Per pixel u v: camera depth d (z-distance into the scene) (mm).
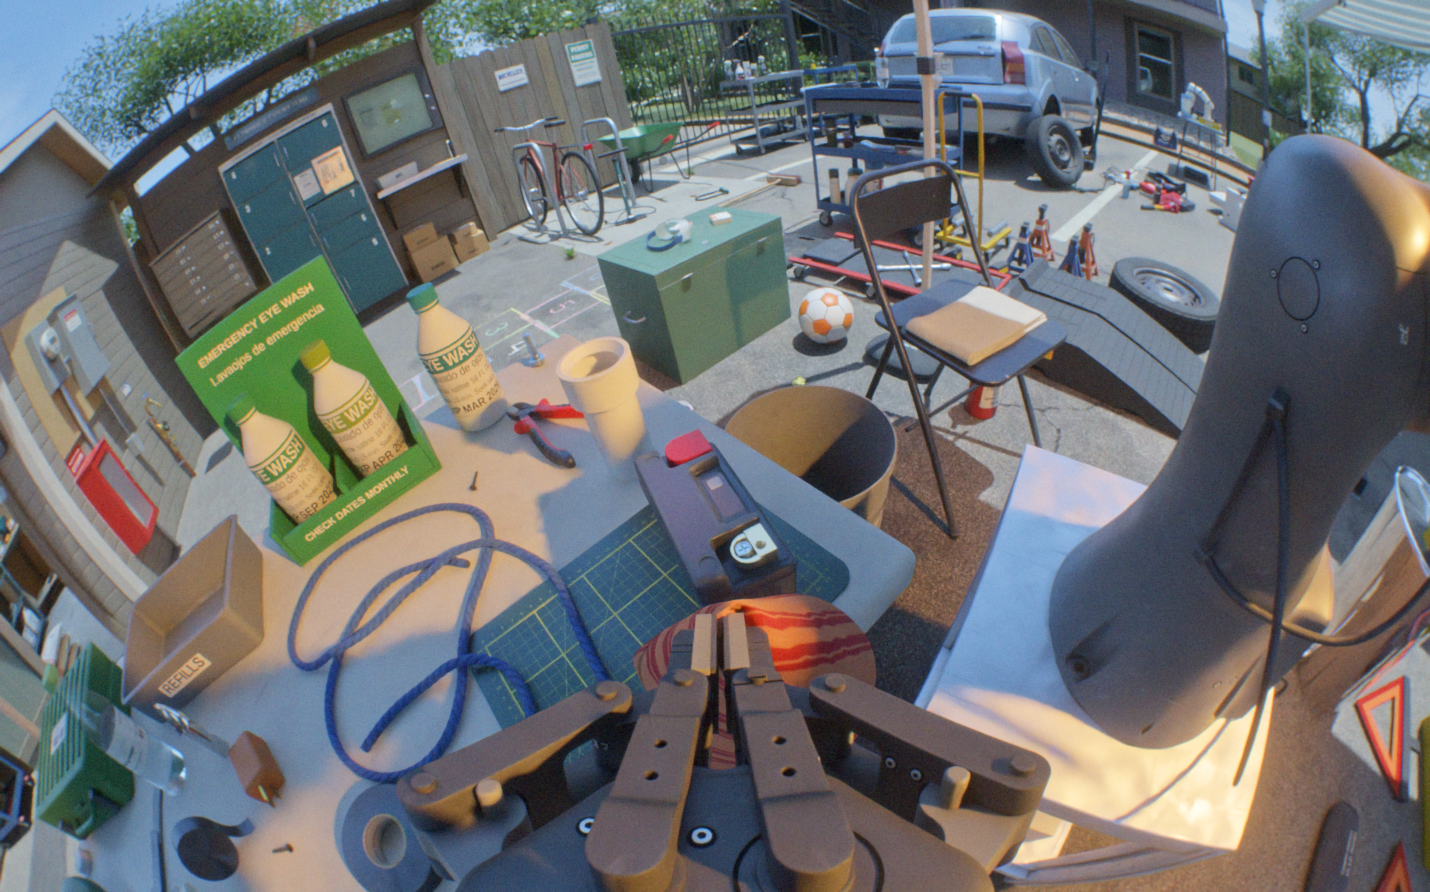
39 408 805
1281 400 112
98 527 1154
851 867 54
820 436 1115
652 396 563
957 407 1488
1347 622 323
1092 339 1359
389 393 554
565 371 405
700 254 1639
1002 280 1972
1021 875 479
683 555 282
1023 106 2808
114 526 1273
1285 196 87
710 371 1897
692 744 83
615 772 103
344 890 200
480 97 3702
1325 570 150
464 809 71
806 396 1055
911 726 86
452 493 505
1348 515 616
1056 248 2227
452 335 507
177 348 2745
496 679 331
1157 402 1194
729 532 290
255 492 1987
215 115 2112
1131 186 2954
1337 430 83
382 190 3319
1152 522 258
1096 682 286
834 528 382
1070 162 2889
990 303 1060
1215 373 170
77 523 974
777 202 3403
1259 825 287
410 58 3048
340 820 246
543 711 100
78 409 1188
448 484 518
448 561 422
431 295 488
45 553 783
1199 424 195
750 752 79
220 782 254
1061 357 1408
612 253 1808
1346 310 64
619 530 421
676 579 373
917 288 1921
